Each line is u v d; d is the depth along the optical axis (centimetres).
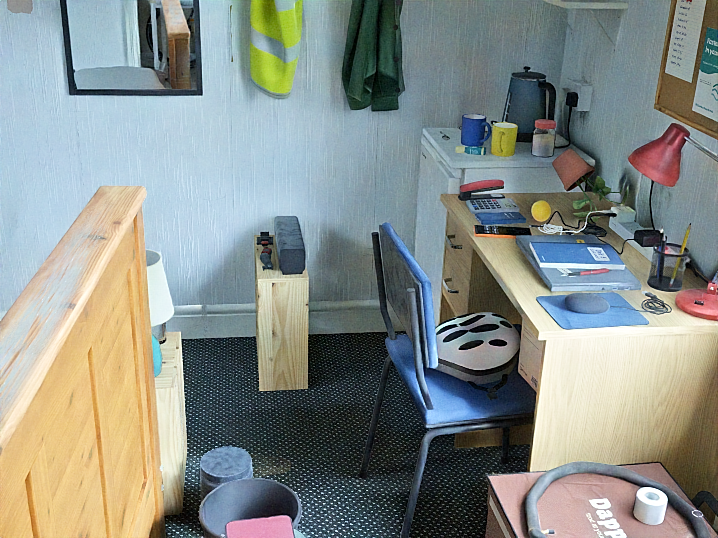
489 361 216.7
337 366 320.7
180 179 313.8
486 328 221.1
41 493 121.4
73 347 137.1
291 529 169.4
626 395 198.5
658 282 209.6
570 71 308.8
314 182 321.1
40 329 126.0
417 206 325.3
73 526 141.3
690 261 218.7
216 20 293.8
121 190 186.3
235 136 310.3
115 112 301.3
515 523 181.7
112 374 168.7
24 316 129.6
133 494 190.1
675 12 232.4
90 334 147.8
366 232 331.8
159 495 214.3
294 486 254.3
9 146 300.9
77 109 299.0
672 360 196.4
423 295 193.4
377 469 263.1
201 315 334.5
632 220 245.0
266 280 286.6
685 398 201.1
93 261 149.9
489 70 313.5
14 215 310.7
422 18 302.9
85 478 148.7
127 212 173.9
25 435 114.1
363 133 316.3
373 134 317.0
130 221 173.2
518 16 307.2
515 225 250.0
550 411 197.3
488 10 304.9
